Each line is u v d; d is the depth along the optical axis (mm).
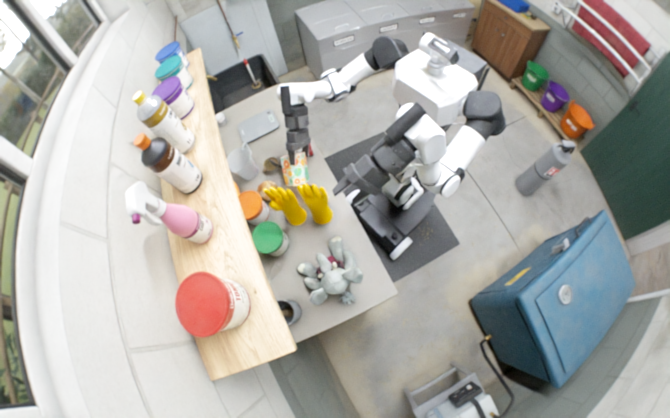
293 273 993
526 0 1645
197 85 820
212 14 1669
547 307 915
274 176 1159
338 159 2200
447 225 1899
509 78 2351
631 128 1176
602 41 949
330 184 1115
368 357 1624
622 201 1538
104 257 346
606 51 1064
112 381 229
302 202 1097
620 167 1469
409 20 1982
